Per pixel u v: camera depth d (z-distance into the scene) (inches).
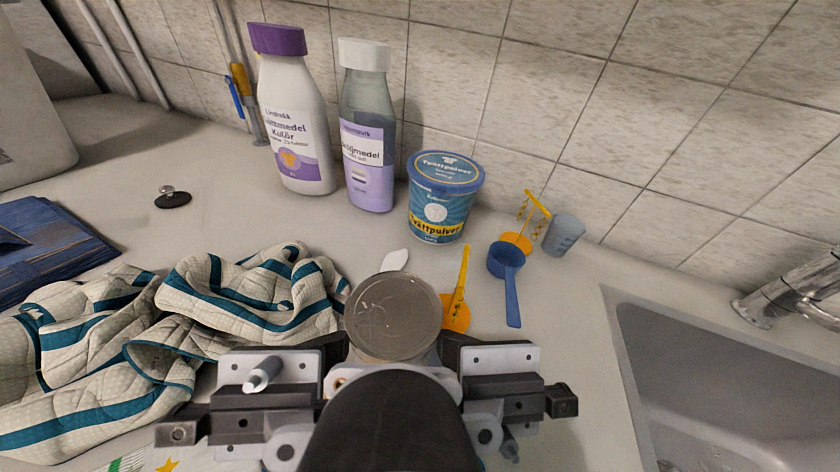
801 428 15.59
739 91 11.09
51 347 6.74
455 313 9.84
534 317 12.63
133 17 20.48
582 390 10.16
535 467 8.03
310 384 4.05
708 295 15.86
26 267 9.67
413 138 18.56
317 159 15.90
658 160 13.92
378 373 3.23
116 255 11.59
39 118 14.03
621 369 11.05
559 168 16.19
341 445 2.08
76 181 15.30
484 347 4.69
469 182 13.00
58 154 15.30
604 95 13.03
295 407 3.75
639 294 14.99
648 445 8.89
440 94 15.97
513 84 14.22
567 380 10.40
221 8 16.32
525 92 14.26
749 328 14.14
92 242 11.16
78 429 6.27
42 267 9.86
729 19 9.93
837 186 11.76
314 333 9.55
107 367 6.99
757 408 15.90
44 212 12.08
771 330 14.27
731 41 10.27
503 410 4.21
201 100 23.80
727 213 14.23
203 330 8.44
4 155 14.51
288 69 12.77
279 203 16.59
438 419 2.51
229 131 24.00
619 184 15.46
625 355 11.62
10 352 6.79
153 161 18.24
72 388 6.34
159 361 7.77
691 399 17.62
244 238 13.78
